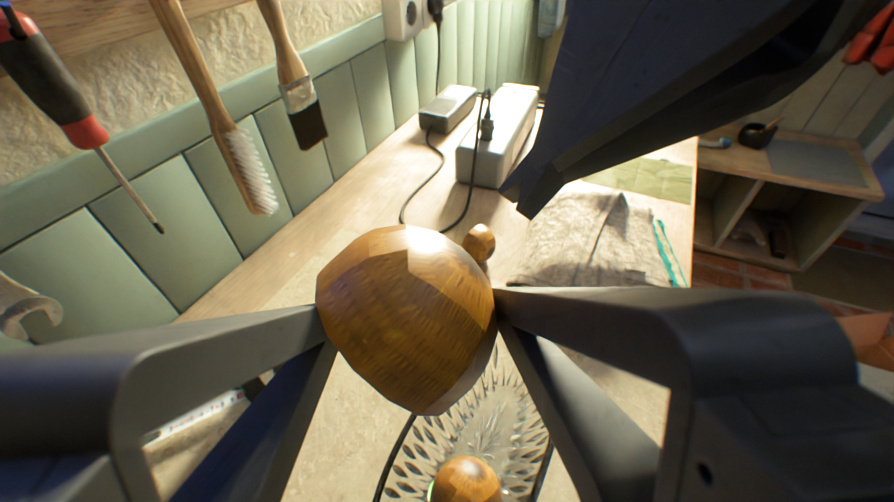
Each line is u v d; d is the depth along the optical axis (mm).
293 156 609
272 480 70
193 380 51
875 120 1469
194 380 51
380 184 703
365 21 670
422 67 884
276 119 559
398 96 829
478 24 1092
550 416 81
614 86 76
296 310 86
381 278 90
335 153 698
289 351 79
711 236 1730
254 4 486
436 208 645
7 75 297
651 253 493
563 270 464
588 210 526
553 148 87
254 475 68
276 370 390
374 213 643
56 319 338
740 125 1642
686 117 88
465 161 651
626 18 73
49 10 306
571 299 66
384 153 781
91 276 404
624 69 74
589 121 80
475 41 1107
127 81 389
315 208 659
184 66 380
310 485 354
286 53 473
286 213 632
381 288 88
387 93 790
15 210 336
